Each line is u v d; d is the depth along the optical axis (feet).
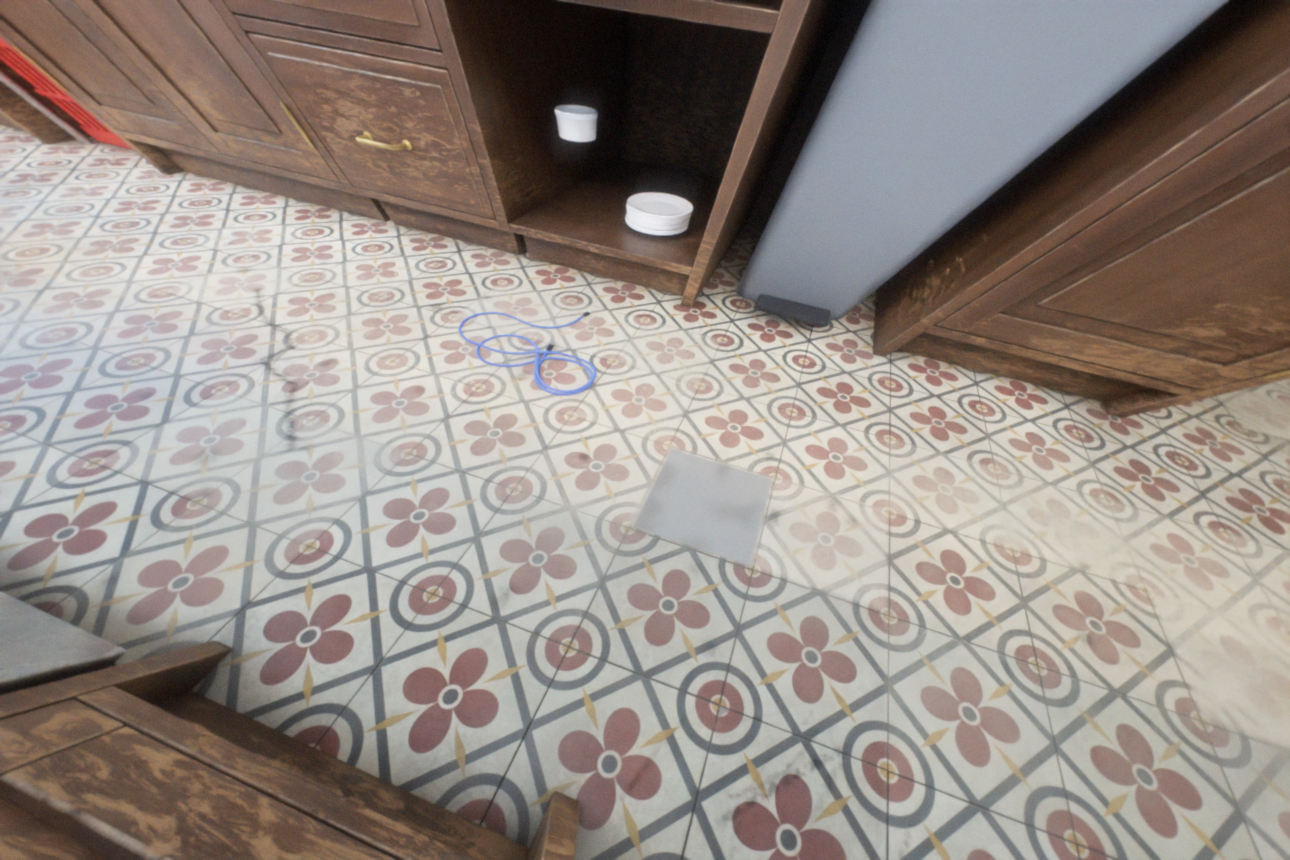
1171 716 1.291
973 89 1.335
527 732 1.118
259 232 2.731
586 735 1.125
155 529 1.386
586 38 2.223
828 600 1.436
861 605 1.435
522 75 1.927
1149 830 1.101
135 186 3.001
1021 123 1.379
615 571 1.435
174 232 2.635
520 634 1.276
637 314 2.500
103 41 2.092
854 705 1.231
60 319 2.012
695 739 1.141
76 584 1.255
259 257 2.534
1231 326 1.592
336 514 1.479
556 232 2.387
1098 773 1.175
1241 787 1.184
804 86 2.211
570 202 2.695
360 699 1.132
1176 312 1.610
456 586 1.353
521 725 1.127
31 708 0.762
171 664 1.016
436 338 2.178
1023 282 1.695
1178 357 1.790
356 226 2.908
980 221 2.017
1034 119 1.358
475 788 1.034
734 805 1.058
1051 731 1.234
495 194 2.210
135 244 2.503
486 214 2.388
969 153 1.511
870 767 1.136
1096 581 1.582
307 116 2.121
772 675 1.265
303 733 1.074
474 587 1.356
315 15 1.606
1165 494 1.916
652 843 0.998
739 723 1.175
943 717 1.232
